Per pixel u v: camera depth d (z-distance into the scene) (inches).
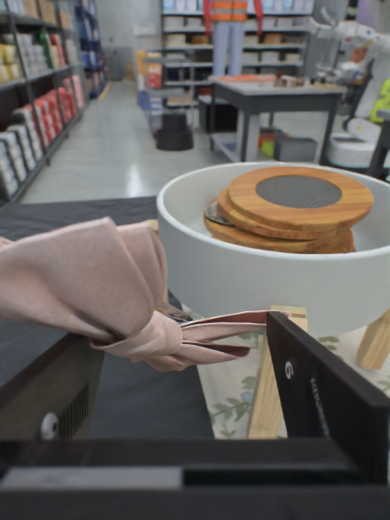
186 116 143.66
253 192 10.09
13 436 2.28
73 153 145.38
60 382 3.13
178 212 12.46
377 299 8.79
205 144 156.78
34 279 2.92
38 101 138.73
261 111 94.37
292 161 107.25
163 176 118.68
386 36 79.64
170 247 9.59
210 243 8.14
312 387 3.18
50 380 2.90
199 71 245.72
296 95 92.93
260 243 9.17
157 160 135.40
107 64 442.74
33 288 2.95
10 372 14.38
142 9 221.23
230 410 12.78
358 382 2.50
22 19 116.97
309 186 10.38
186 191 12.53
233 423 12.34
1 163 87.53
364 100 94.92
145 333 3.79
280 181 10.78
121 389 13.63
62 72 230.64
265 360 8.32
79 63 224.83
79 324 3.36
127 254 2.64
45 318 3.13
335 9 228.57
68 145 157.32
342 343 15.59
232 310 8.97
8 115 144.71
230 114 170.85
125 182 113.75
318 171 11.16
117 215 27.66
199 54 239.32
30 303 2.99
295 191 10.14
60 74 237.55
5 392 2.37
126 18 444.61
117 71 472.01
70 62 196.10
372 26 161.96
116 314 3.19
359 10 168.14
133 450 2.02
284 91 90.92
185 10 211.46
